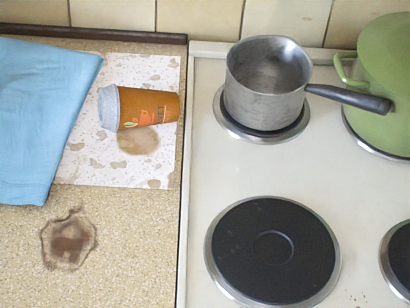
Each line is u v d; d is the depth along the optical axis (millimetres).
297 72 1232
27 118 1184
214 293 1018
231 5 1274
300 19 1294
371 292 1034
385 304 1023
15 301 989
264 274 1028
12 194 1090
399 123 1127
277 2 1267
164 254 1051
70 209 1090
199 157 1173
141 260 1042
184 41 1326
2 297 992
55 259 1034
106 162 1147
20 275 1015
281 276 1028
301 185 1149
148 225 1081
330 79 1306
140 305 997
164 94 1174
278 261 1046
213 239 1060
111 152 1161
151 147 1172
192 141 1193
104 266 1032
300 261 1045
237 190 1135
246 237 1066
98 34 1318
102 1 1273
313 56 1319
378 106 1096
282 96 1136
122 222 1081
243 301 1006
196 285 1024
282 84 1266
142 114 1154
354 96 1114
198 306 1003
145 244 1059
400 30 1156
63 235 1060
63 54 1269
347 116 1218
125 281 1019
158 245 1060
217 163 1167
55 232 1062
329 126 1233
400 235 1085
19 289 1001
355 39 1327
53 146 1137
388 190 1153
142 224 1081
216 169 1159
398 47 1129
